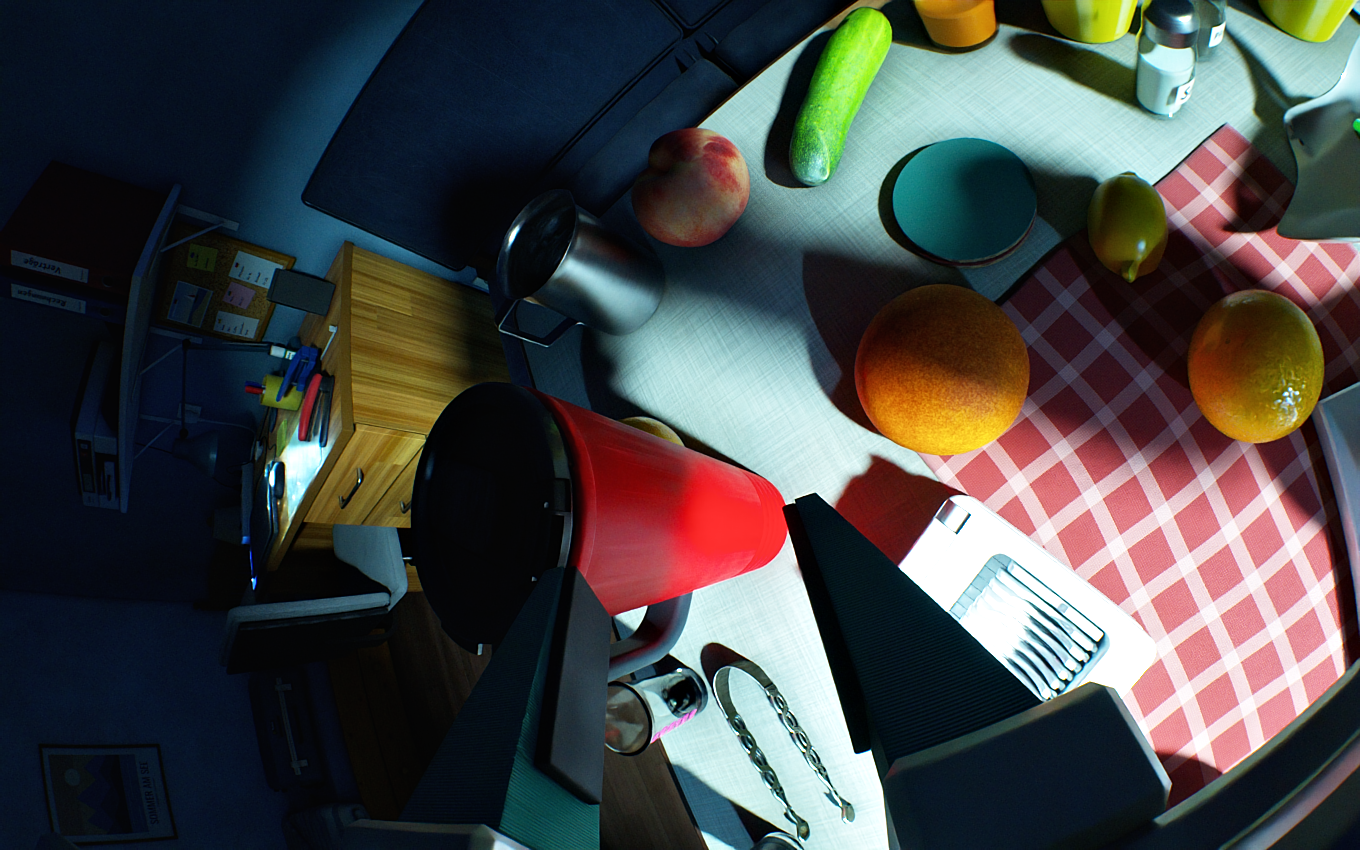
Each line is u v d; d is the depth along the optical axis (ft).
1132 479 0.707
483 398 0.591
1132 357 0.725
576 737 0.177
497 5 2.273
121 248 1.920
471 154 3.077
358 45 2.347
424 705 6.199
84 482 2.719
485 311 4.585
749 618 1.105
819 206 1.144
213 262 3.002
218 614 7.551
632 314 1.344
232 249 3.024
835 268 1.103
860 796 0.889
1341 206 0.402
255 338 3.825
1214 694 0.544
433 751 5.993
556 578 0.232
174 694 6.000
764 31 2.608
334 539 4.931
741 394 1.200
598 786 0.176
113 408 2.647
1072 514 0.765
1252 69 0.522
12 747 2.845
